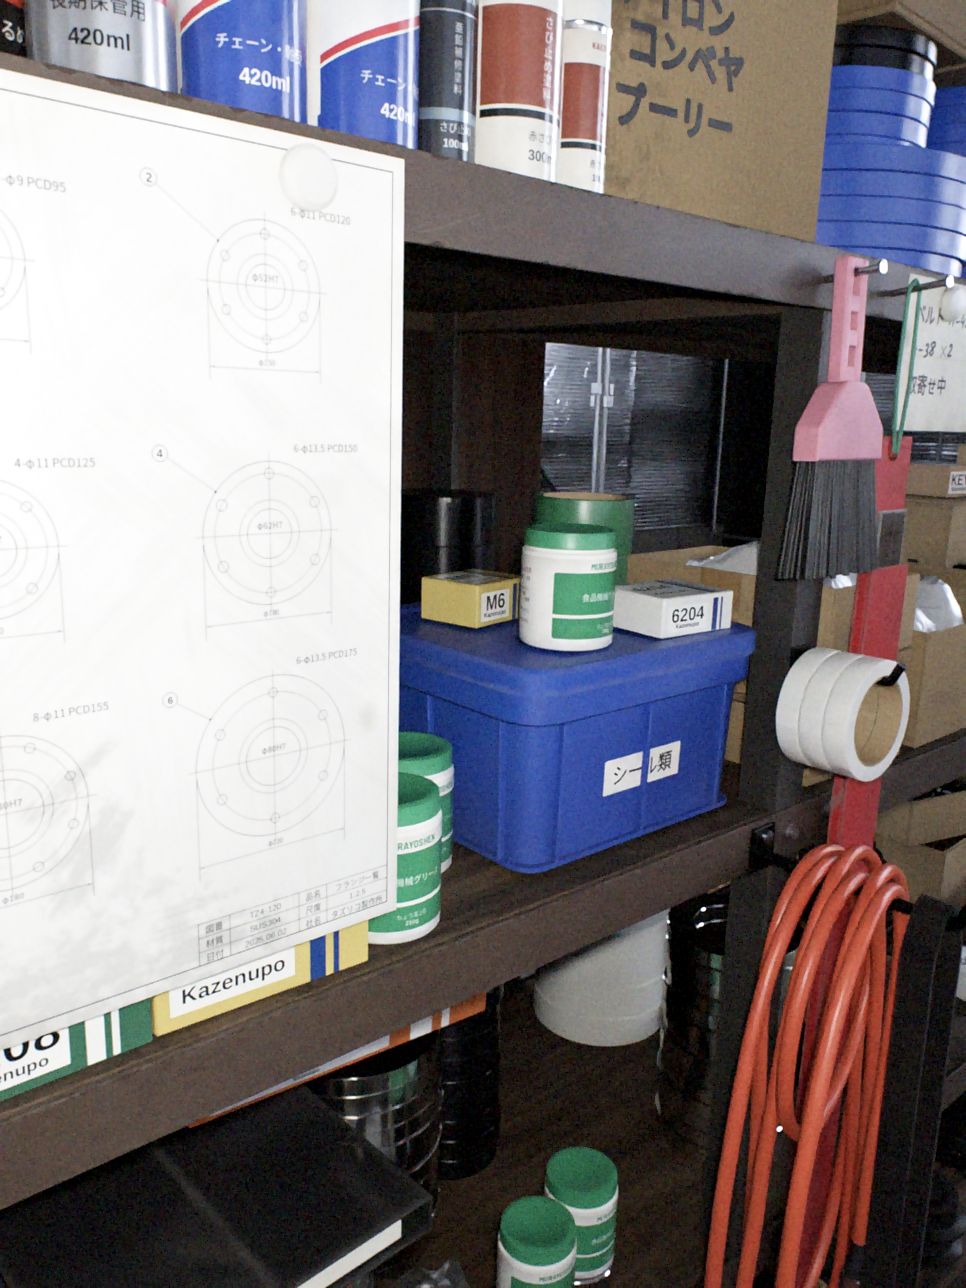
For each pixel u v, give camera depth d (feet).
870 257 2.825
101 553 1.583
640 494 19.277
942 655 3.723
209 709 1.755
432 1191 3.395
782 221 2.810
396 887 2.113
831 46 2.794
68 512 1.539
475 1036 3.639
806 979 2.549
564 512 3.049
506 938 2.367
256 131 1.618
